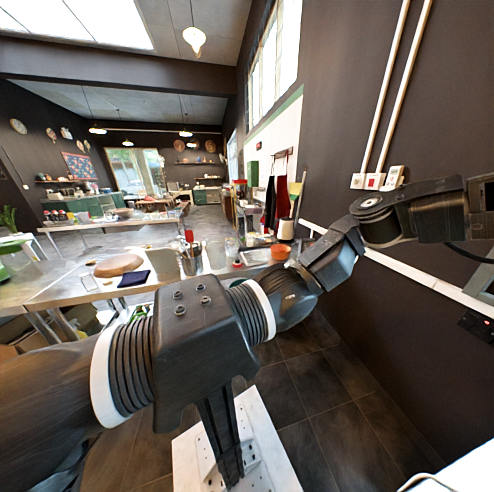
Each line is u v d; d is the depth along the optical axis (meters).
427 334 0.755
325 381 1.134
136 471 0.801
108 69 3.160
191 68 3.445
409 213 0.222
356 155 0.998
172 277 0.999
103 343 0.166
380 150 0.858
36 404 0.134
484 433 0.617
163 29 2.680
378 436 0.891
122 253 1.340
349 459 0.821
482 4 0.509
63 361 0.150
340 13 0.985
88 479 0.783
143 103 5.274
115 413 0.149
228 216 5.289
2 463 0.119
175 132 7.338
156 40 2.889
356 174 0.977
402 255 0.817
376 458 0.822
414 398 0.845
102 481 0.777
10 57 2.823
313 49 1.242
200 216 6.098
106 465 0.820
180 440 0.588
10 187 3.815
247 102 3.302
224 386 0.256
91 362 0.153
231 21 2.569
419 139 0.697
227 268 1.083
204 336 0.163
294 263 0.284
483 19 0.510
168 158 7.674
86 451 0.163
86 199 5.219
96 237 4.107
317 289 0.256
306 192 1.566
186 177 8.191
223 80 3.654
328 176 1.253
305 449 0.854
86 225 2.237
